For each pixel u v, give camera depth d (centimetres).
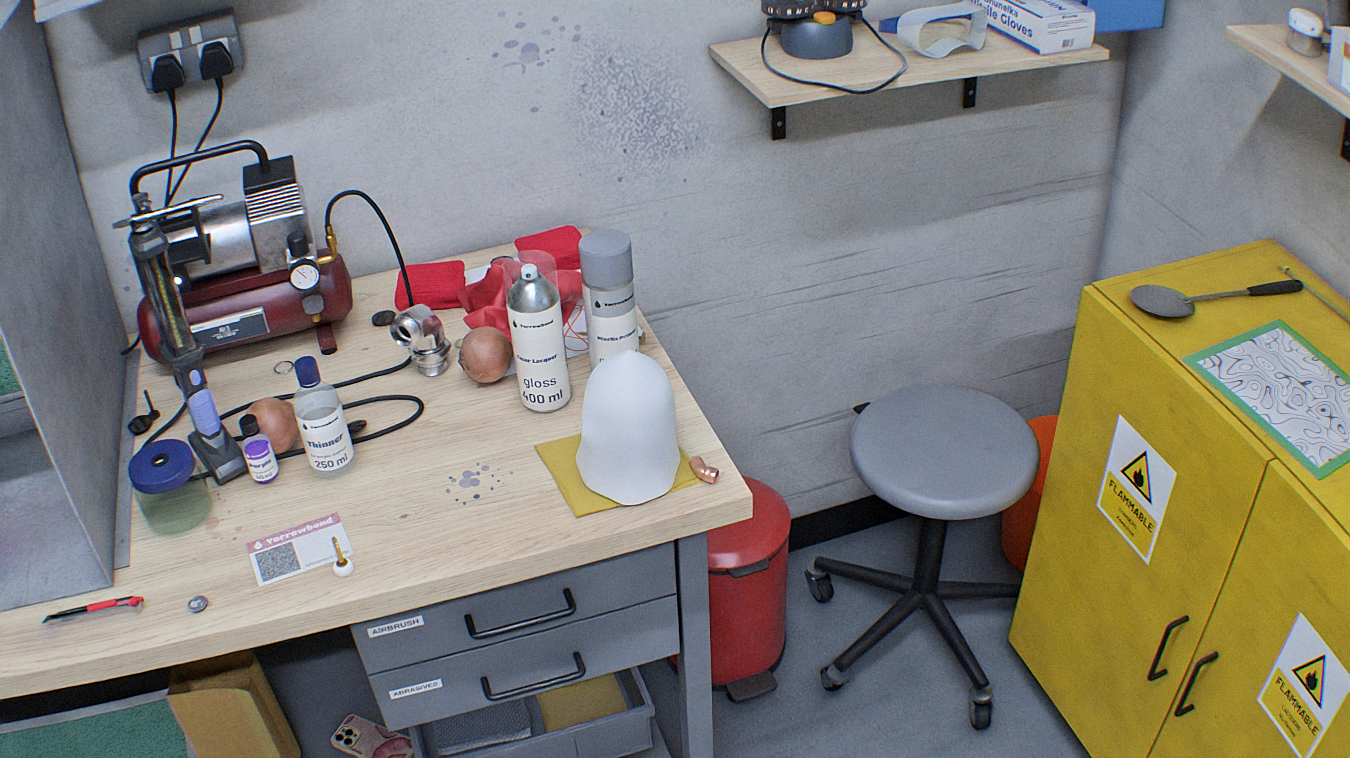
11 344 106.2
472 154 175.2
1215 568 147.8
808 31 167.8
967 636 227.9
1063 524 187.6
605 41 171.6
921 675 220.8
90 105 149.1
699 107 183.3
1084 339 170.0
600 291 143.0
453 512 134.9
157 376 161.1
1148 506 162.0
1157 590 163.3
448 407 151.4
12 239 112.6
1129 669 174.6
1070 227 224.8
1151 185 208.6
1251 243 176.0
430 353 154.3
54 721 187.8
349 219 174.3
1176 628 159.6
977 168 208.5
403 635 138.7
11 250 111.6
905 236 212.1
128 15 143.9
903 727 210.9
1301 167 165.3
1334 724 122.4
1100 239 229.6
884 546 250.6
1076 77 203.8
